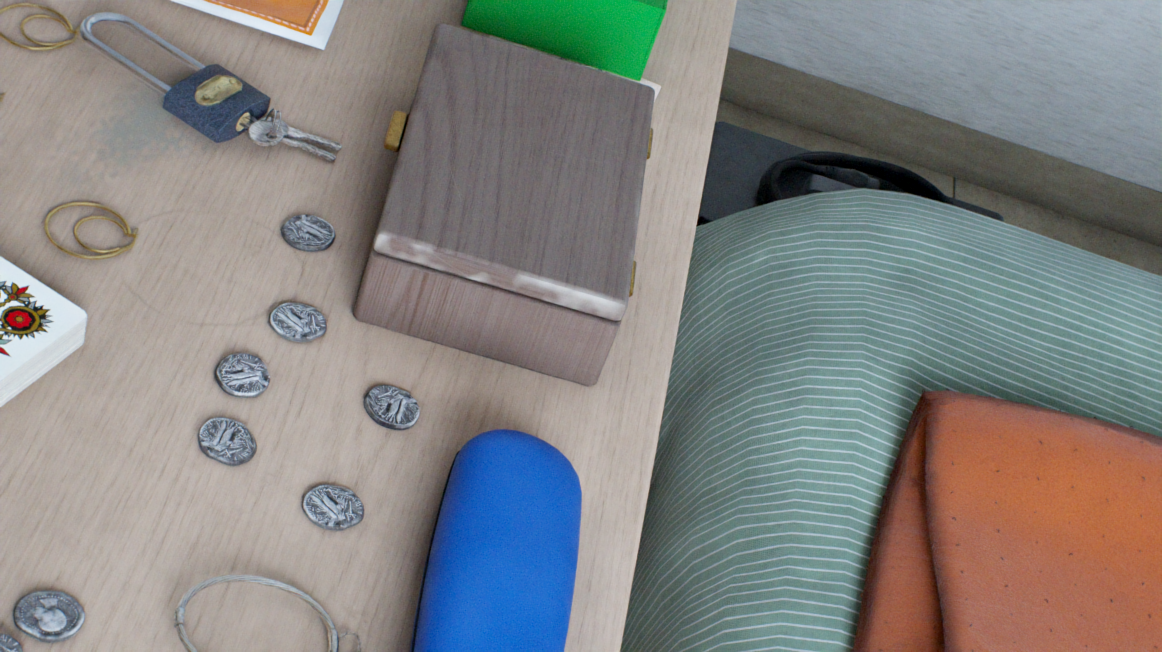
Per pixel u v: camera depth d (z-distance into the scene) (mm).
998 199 2602
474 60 1062
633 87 1085
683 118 1176
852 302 1389
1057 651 1164
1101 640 1182
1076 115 2527
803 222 1475
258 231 1006
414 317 973
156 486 872
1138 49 2458
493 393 970
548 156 1021
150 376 916
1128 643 1187
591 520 929
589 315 964
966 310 1418
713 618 1201
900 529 1224
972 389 1360
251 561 857
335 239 1017
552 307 962
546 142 1029
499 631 817
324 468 906
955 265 1443
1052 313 1437
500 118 1032
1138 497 1245
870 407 1311
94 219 979
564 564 859
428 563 849
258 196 1024
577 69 1082
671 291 1062
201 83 1047
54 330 898
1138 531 1238
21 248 951
